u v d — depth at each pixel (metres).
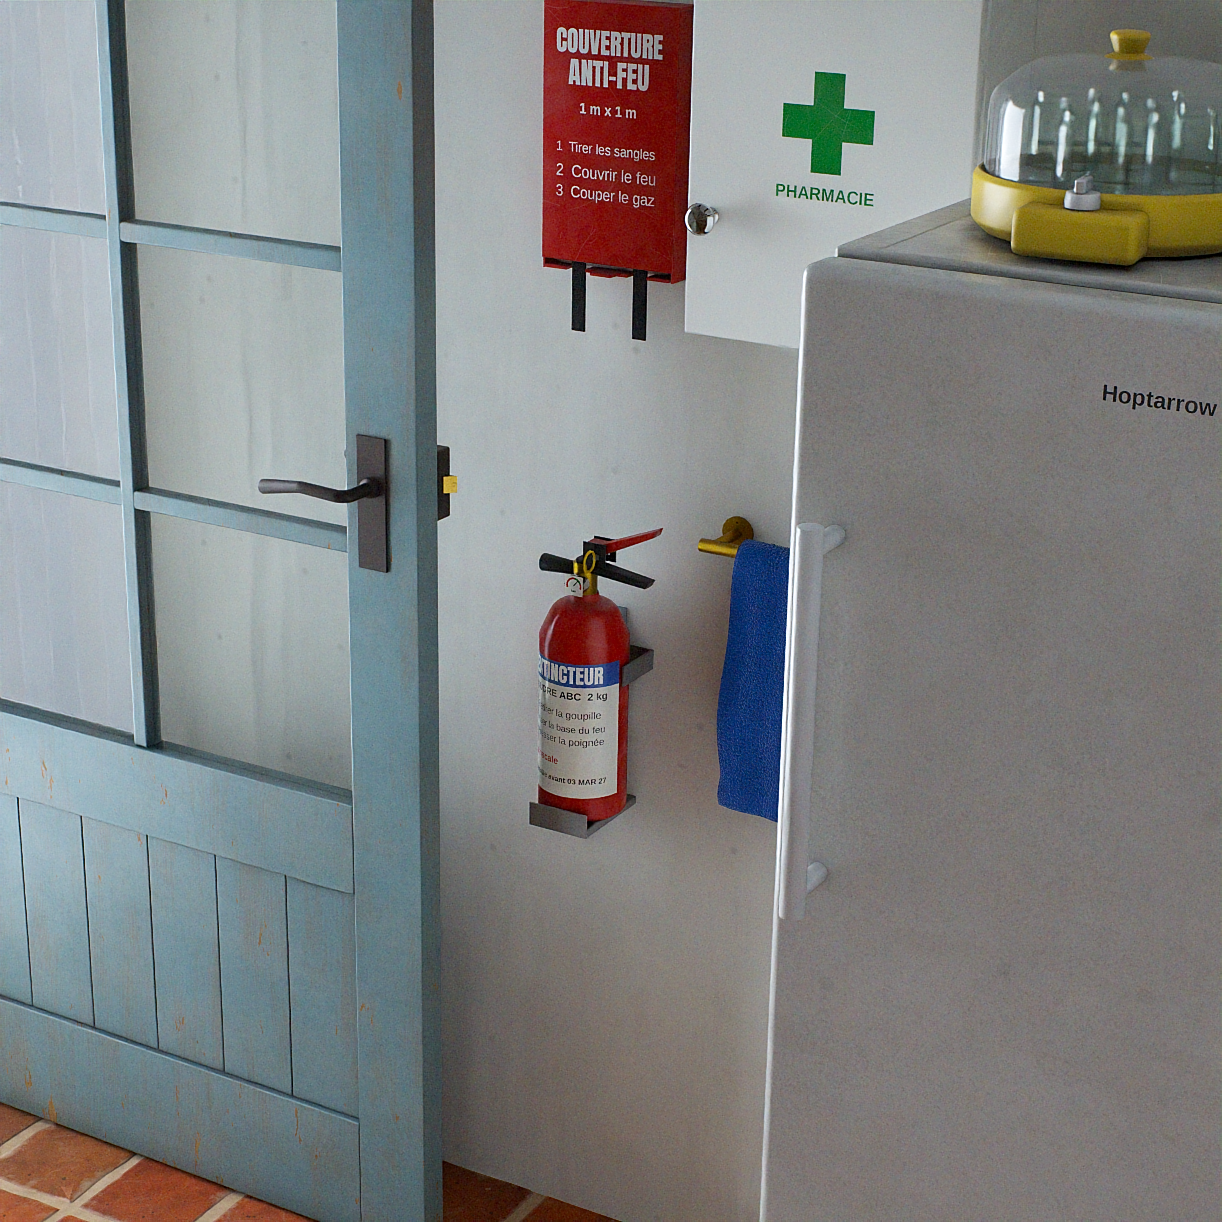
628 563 2.824
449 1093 3.218
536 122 2.717
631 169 2.613
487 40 2.718
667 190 2.597
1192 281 1.792
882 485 1.872
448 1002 3.172
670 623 2.818
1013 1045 1.957
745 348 2.662
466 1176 3.220
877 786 1.953
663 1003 2.989
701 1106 3.005
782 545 2.710
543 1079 3.126
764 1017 2.915
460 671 3.001
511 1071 3.150
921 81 2.315
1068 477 1.790
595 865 2.980
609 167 2.626
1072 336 1.757
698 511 2.754
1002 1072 1.970
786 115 2.397
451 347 2.866
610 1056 3.057
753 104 2.413
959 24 2.279
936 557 1.866
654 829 2.918
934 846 1.941
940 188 2.337
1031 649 1.847
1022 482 1.811
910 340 1.824
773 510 2.703
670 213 2.604
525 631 2.931
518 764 2.996
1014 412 1.798
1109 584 1.798
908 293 1.814
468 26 2.726
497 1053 3.154
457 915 3.120
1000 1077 1.973
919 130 2.331
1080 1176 1.961
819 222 2.413
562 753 2.800
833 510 1.900
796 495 1.915
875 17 2.320
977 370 1.803
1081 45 2.373
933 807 1.931
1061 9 2.373
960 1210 2.031
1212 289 1.765
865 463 1.874
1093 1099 1.934
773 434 2.675
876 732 1.938
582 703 2.773
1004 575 1.840
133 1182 3.193
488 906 3.089
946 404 1.824
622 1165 3.099
